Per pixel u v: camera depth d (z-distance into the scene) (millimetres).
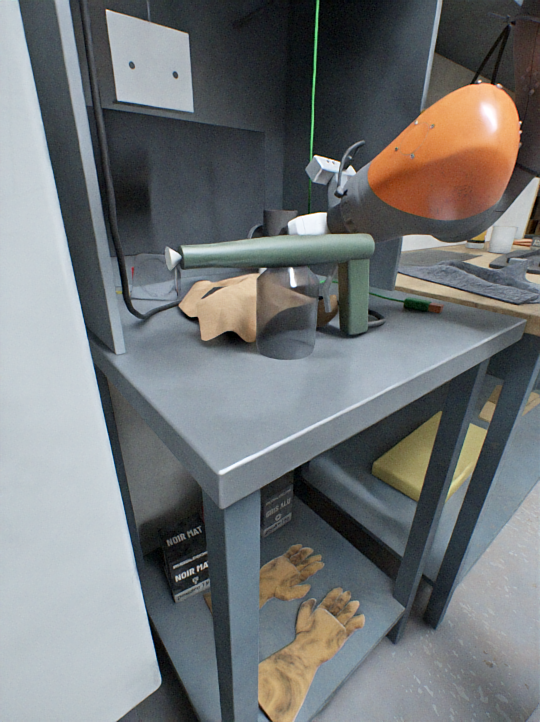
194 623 838
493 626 990
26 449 151
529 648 941
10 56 108
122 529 198
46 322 139
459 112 355
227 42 691
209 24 660
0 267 124
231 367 389
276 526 1075
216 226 791
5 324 131
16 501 155
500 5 804
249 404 320
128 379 361
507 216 1817
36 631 185
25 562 168
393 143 422
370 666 901
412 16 568
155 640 945
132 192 661
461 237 460
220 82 708
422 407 1739
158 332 484
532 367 637
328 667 763
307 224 516
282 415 305
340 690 855
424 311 599
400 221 440
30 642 185
